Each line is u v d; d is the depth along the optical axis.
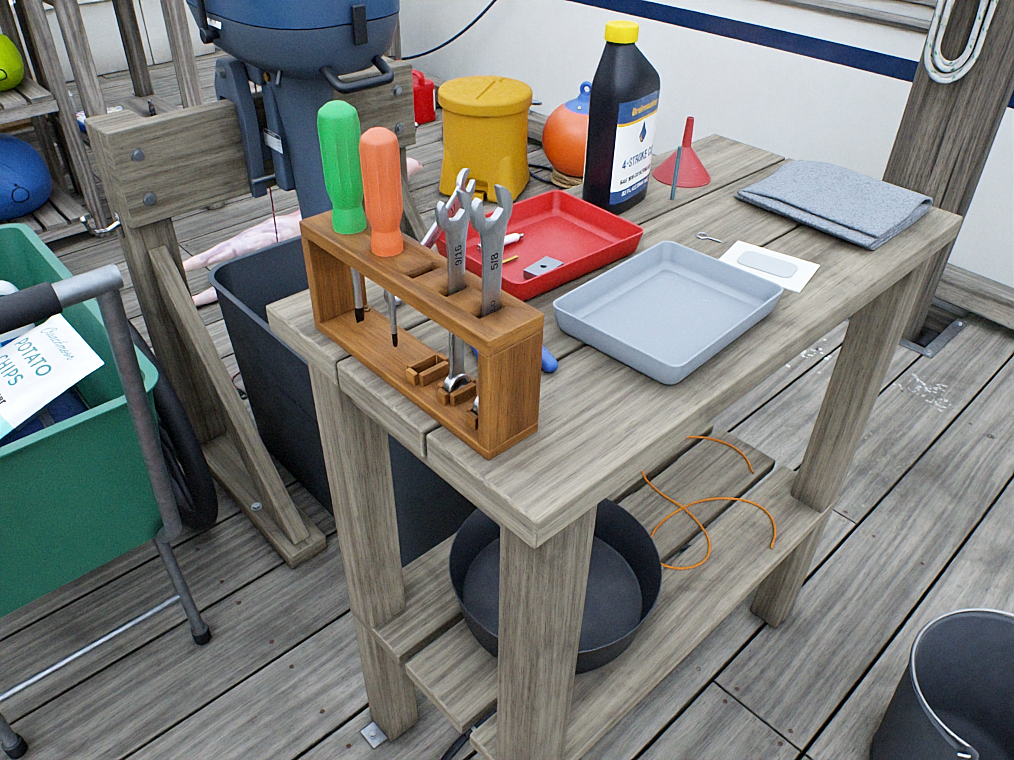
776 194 0.982
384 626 1.080
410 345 0.716
